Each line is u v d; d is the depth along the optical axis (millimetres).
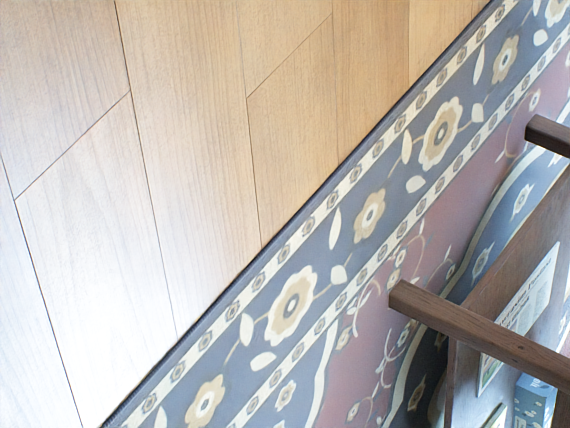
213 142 1858
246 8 1781
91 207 1681
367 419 2858
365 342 2654
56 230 1639
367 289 2543
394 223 2514
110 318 1830
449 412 2867
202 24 1711
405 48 2239
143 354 1947
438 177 2599
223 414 2252
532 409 3235
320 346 2473
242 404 2298
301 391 2490
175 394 2076
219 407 2227
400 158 2410
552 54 2847
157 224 1828
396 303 2651
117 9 1552
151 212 1802
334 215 2280
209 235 1960
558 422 2650
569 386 2519
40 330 1701
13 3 1400
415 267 2705
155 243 1845
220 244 1999
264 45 1860
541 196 3207
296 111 2018
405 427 3097
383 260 2547
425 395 3118
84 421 1888
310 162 2128
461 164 2672
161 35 1648
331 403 2643
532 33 2695
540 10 2678
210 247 1978
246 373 2258
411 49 2260
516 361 2559
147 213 1795
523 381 3197
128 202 1746
